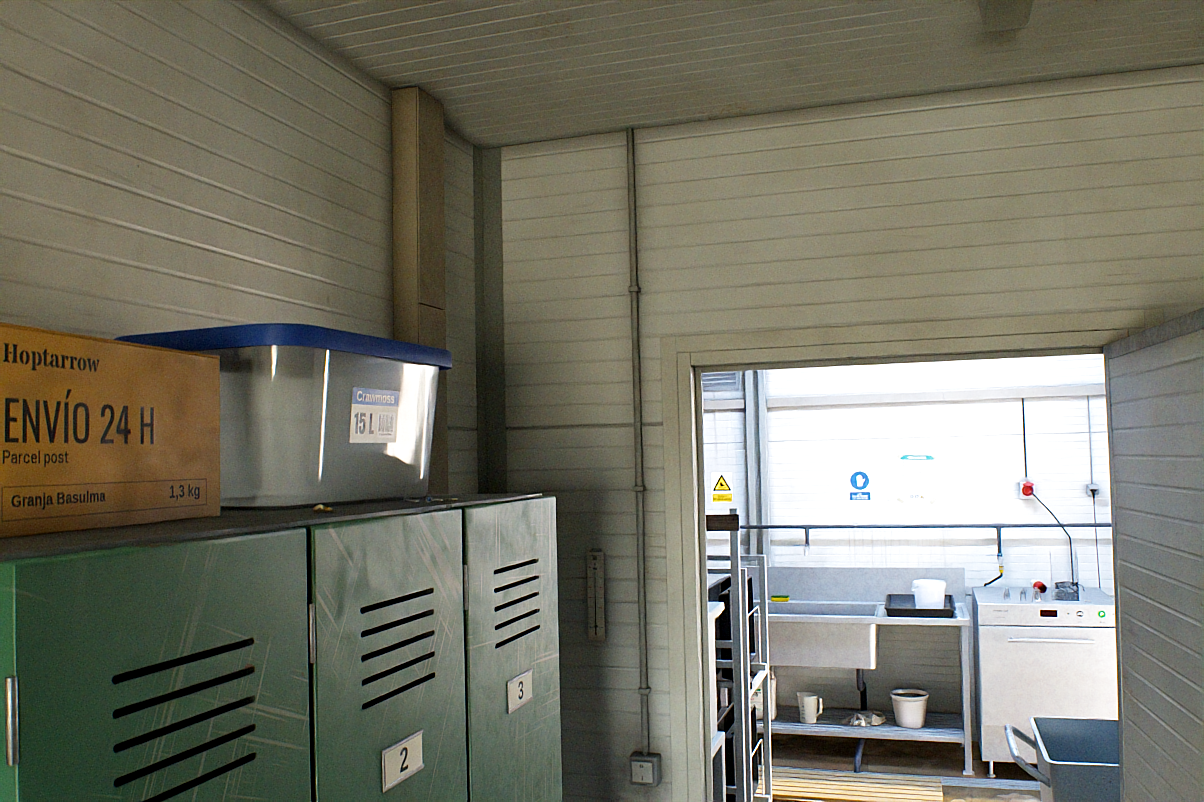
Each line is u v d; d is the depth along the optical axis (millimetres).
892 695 5862
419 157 1972
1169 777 1608
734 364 2221
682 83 2004
